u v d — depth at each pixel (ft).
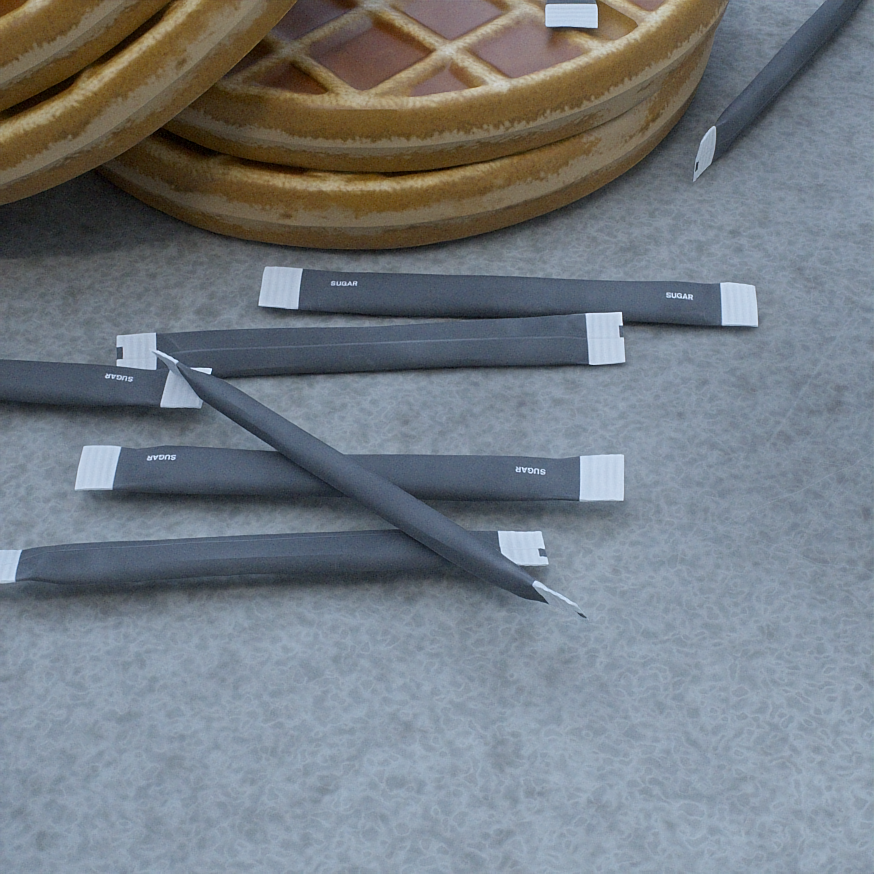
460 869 1.168
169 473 1.353
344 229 1.525
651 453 1.404
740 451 1.405
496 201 1.529
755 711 1.246
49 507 1.374
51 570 1.286
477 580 1.324
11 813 1.197
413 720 1.245
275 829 1.188
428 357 1.454
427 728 1.240
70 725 1.243
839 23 1.744
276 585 1.323
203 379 1.367
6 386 1.414
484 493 1.340
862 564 1.330
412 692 1.260
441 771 1.217
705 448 1.407
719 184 1.616
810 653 1.277
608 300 1.488
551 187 1.544
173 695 1.260
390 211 1.515
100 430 1.426
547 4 1.539
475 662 1.276
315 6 1.571
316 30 1.539
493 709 1.250
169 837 1.185
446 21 1.552
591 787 1.207
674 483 1.384
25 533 1.357
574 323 1.467
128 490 1.356
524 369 1.466
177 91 1.399
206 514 1.368
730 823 1.187
